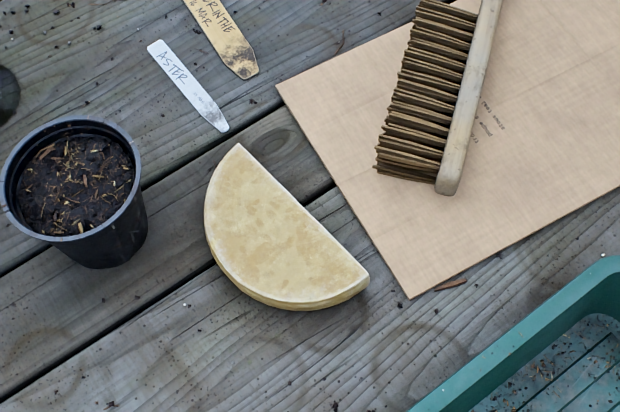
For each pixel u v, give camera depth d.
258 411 0.507
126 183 0.496
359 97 0.602
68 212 0.491
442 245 0.549
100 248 0.507
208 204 0.539
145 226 0.549
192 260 0.552
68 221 0.487
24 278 0.549
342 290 0.512
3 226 0.566
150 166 0.585
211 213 0.536
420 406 0.453
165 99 0.609
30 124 0.602
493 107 0.595
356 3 0.645
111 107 0.607
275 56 0.624
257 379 0.516
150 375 0.519
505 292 0.538
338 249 0.522
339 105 0.599
